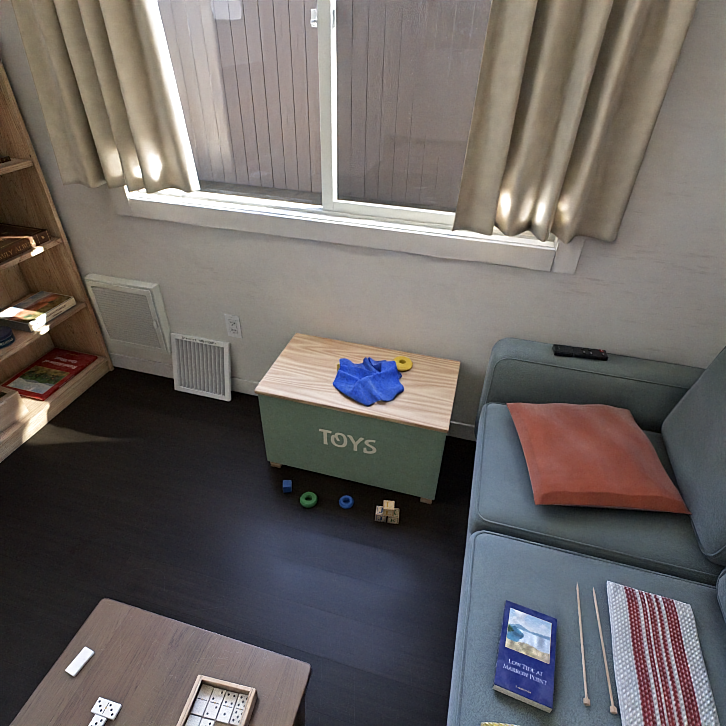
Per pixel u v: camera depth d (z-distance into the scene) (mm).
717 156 1249
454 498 1799
